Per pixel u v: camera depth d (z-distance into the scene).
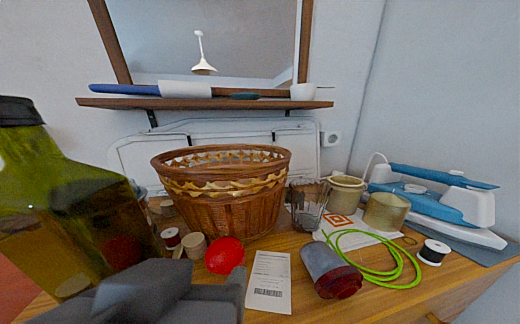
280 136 0.504
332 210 0.391
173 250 0.293
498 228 0.328
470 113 0.339
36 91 0.348
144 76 0.377
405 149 0.465
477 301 0.375
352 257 0.271
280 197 0.307
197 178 0.209
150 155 0.420
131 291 0.076
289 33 0.418
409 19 0.410
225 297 0.094
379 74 0.500
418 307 0.242
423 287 0.221
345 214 0.382
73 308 0.083
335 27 0.451
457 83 0.350
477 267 0.249
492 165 0.323
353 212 0.384
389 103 0.486
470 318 0.391
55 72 0.344
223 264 0.217
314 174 0.565
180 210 0.279
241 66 0.421
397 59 0.449
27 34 0.312
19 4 0.295
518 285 0.316
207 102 0.347
